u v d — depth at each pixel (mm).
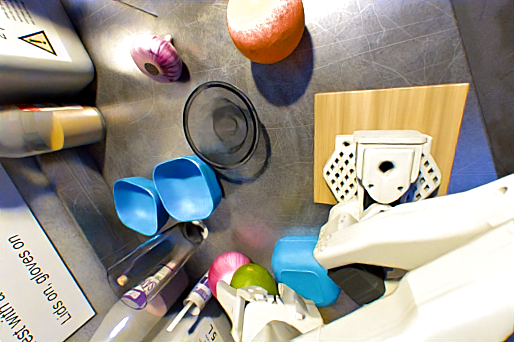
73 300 368
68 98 396
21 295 322
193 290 362
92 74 368
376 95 221
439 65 208
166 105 341
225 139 320
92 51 363
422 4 200
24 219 348
